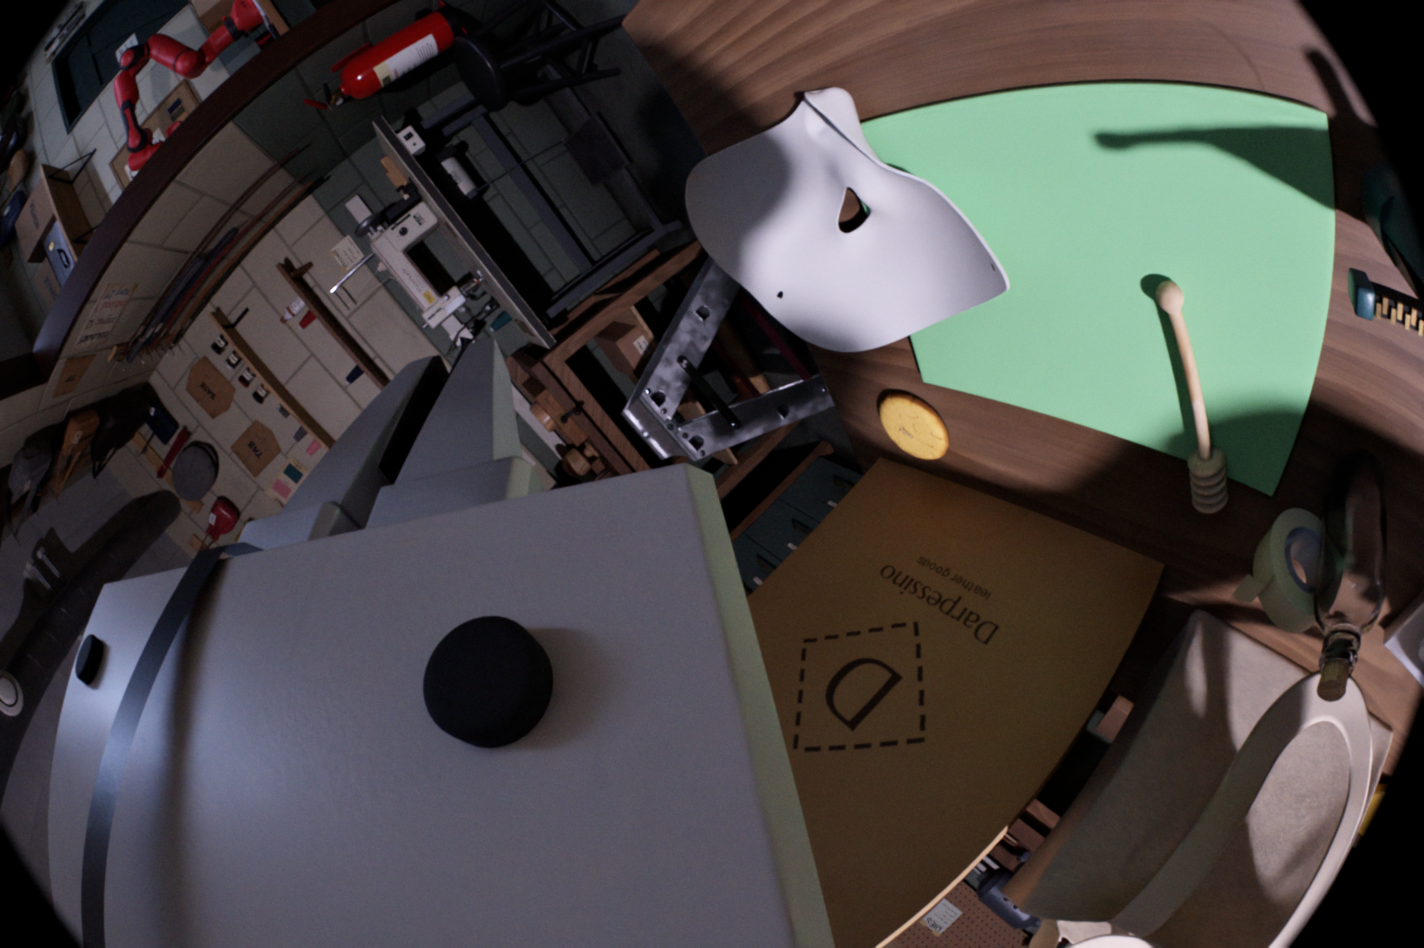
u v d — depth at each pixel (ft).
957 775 0.627
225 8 1.679
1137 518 0.624
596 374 7.527
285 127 2.711
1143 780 0.430
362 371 5.458
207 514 4.847
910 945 2.985
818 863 0.638
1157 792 0.397
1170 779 0.394
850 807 0.697
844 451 7.162
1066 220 0.415
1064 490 0.778
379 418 0.212
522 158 5.765
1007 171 0.437
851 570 1.129
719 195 0.823
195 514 4.718
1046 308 0.540
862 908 0.526
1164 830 0.341
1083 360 0.536
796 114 0.614
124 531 3.057
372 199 4.946
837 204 0.710
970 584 0.896
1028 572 0.821
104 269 1.546
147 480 4.076
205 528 4.863
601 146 4.927
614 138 5.250
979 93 0.397
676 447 4.019
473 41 2.694
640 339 6.187
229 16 1.726
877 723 0.801
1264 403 0.268
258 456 5.155
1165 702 0.489
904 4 0.357
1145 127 0.234
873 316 0.792
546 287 6.665
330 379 5.484
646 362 6.361
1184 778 0.375
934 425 0.988
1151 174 0.268
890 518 1.173
